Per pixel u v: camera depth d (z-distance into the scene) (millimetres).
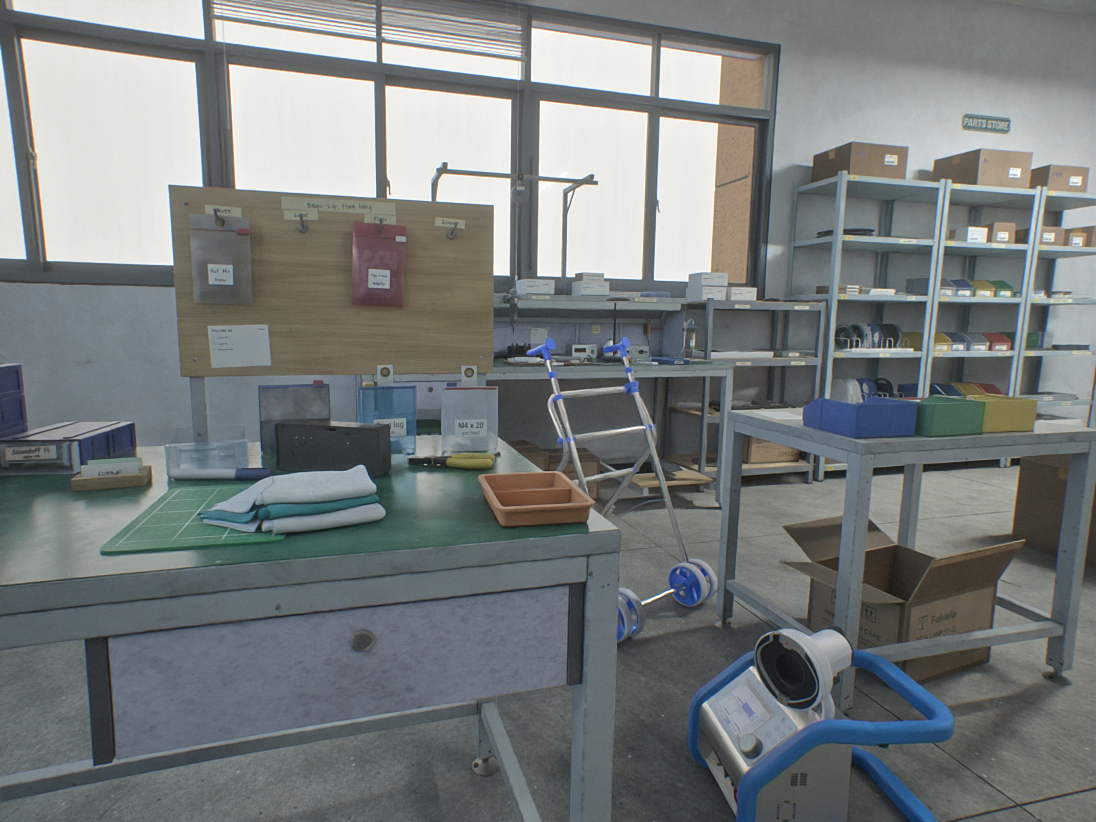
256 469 889
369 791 1289
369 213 1130
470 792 1289
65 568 573
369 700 649
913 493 2142
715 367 3146
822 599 1865
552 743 1442
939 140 4295
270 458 1029
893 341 3975
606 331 3728
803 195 4051
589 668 711
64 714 1537
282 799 1267
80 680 1676
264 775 1332
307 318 1125
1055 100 4526
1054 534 2684
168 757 1158
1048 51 4446
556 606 697
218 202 1060
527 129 3492
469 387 1089
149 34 2938
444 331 1198
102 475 842
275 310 1108
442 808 1247
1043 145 4554
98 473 840
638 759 1393
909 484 2146
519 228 3603
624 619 1845
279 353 1119
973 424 1539
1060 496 2658
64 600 550
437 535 673
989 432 1585
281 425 936
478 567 658
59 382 3017
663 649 1864
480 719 1324
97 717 576
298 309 1118
